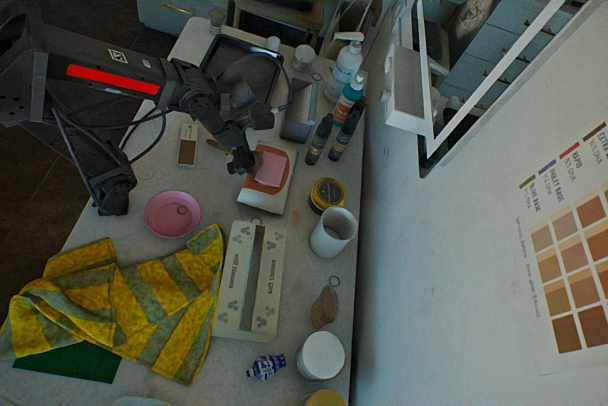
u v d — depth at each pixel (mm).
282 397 681
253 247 760
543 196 386
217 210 840
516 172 441
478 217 490
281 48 1200
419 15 844
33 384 593
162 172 851
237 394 664
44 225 1436
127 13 2169
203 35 1129
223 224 826
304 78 1155
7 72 414
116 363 635
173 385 644
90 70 481
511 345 382
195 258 759
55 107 487
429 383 504
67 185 1543
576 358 308
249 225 764
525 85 465
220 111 651
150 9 1992
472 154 542
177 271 735
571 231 343
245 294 705
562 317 330
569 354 314
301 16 1826
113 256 722
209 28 1153
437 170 635
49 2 2045
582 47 390
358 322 816
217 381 666
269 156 889
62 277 659
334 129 1076
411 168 745
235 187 884
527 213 402
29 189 1491
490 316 422
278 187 860
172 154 883
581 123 367
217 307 663
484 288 444
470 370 432
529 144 431
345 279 839
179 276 730
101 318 636
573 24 399
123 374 632
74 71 471
